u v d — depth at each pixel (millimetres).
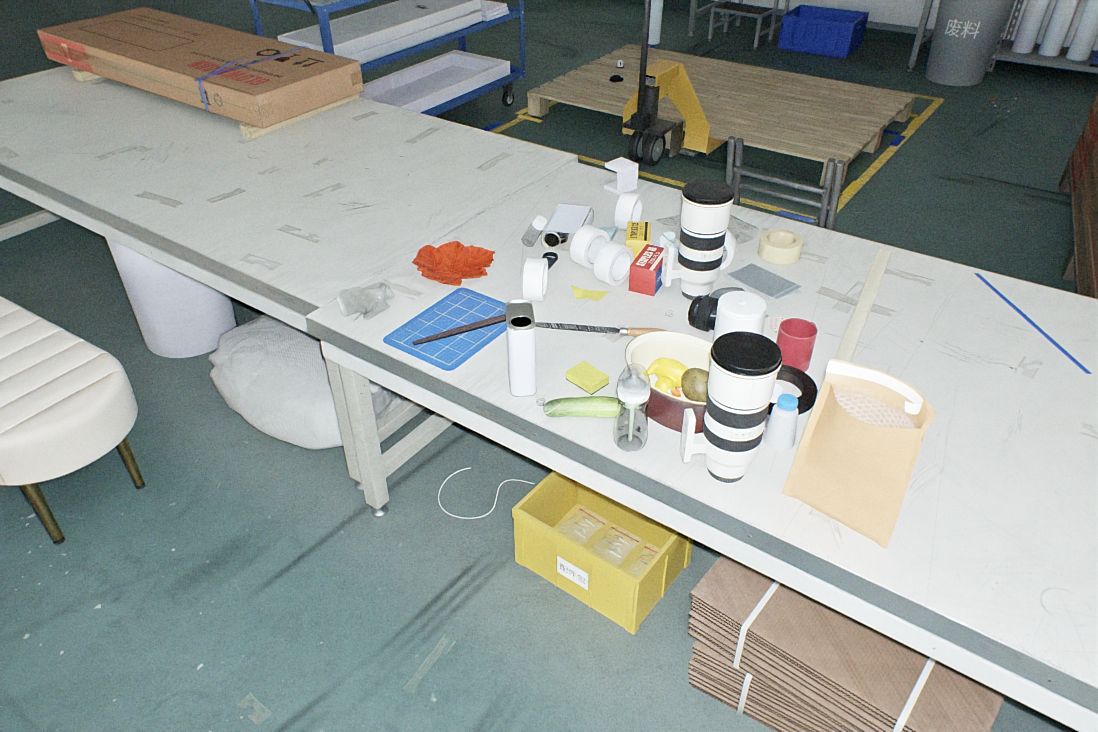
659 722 1926
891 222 3942
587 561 2086
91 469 2629
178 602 2213
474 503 2489
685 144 4567
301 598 2217
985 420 1685
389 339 1932
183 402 2896
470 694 1986
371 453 2296
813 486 1463
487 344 1915
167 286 2923
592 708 1954
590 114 5171
